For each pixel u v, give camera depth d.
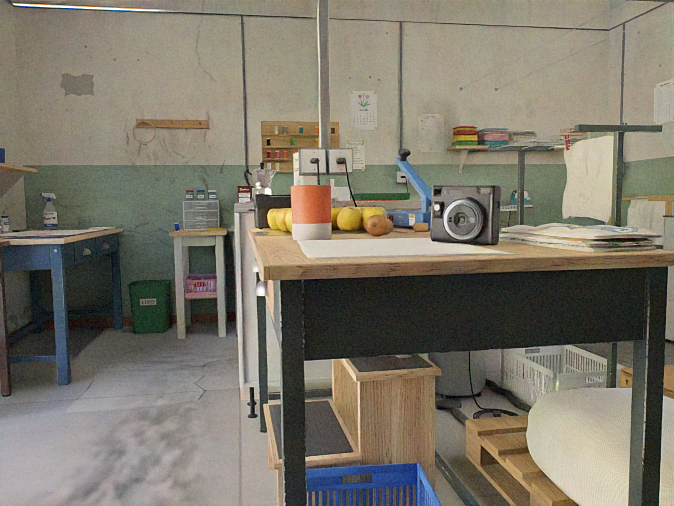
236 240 2.219
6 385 2.650
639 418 0.964
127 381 2.862
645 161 4.285
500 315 0.900
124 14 4.026
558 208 4.713
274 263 0.828
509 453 1.720
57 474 1.870
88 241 3.271
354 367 1.545
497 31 4.497
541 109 4.614
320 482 1.461
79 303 4.140
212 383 2.810
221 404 2.510
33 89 3.968
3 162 3.307
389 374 1.493
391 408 1.523
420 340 0.881
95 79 4.030
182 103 4.143
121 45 4.040
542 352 2.723
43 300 4.097
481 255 0.908
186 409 2.454
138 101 4.091
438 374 1.519
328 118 2.124
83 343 3.682
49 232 3.343
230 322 4.283
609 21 4.649
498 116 4.558
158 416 2.377
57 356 2.797
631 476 0.988
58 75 3.987
